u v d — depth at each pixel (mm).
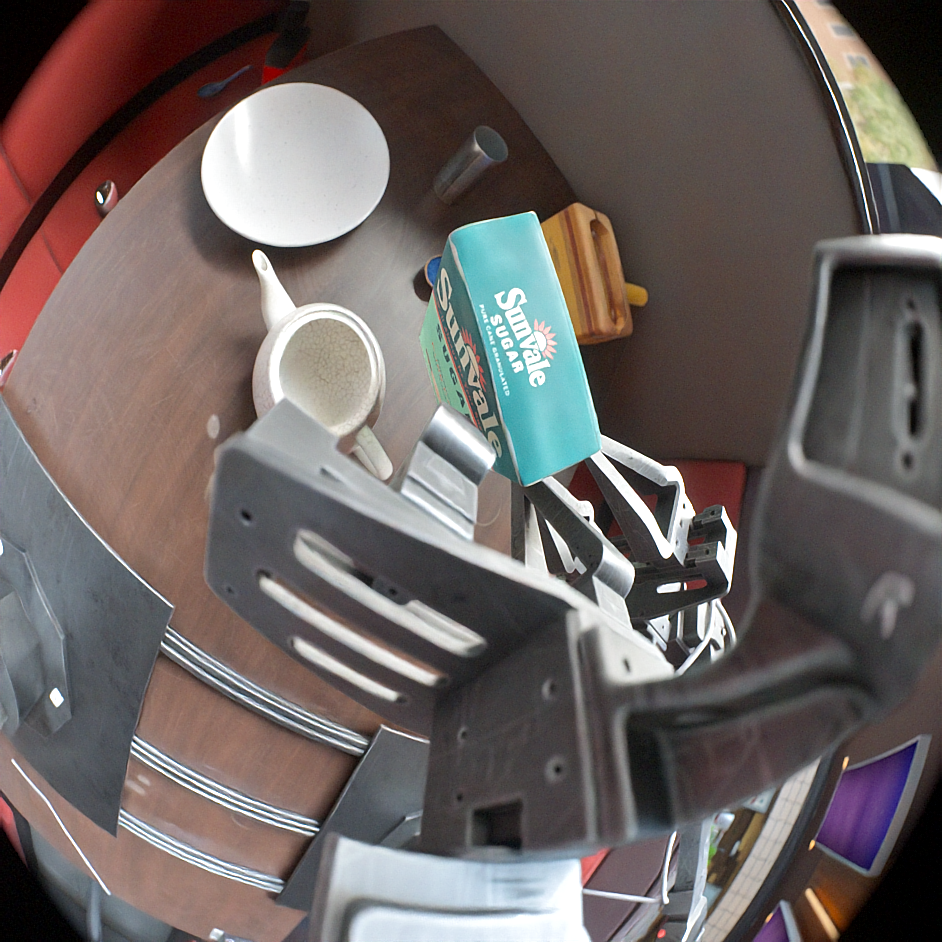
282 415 63
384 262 361
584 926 345
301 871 279
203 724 259
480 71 420
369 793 340
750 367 547
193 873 203
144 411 233
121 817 151
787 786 2586
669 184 418
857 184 129
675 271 537
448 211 403
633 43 256
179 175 216
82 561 176
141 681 205
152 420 238
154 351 234
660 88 294
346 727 353
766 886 1429
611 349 600
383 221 356
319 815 326
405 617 62
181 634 252
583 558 112
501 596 55
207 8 173
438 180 376
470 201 420
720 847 2867
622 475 191
